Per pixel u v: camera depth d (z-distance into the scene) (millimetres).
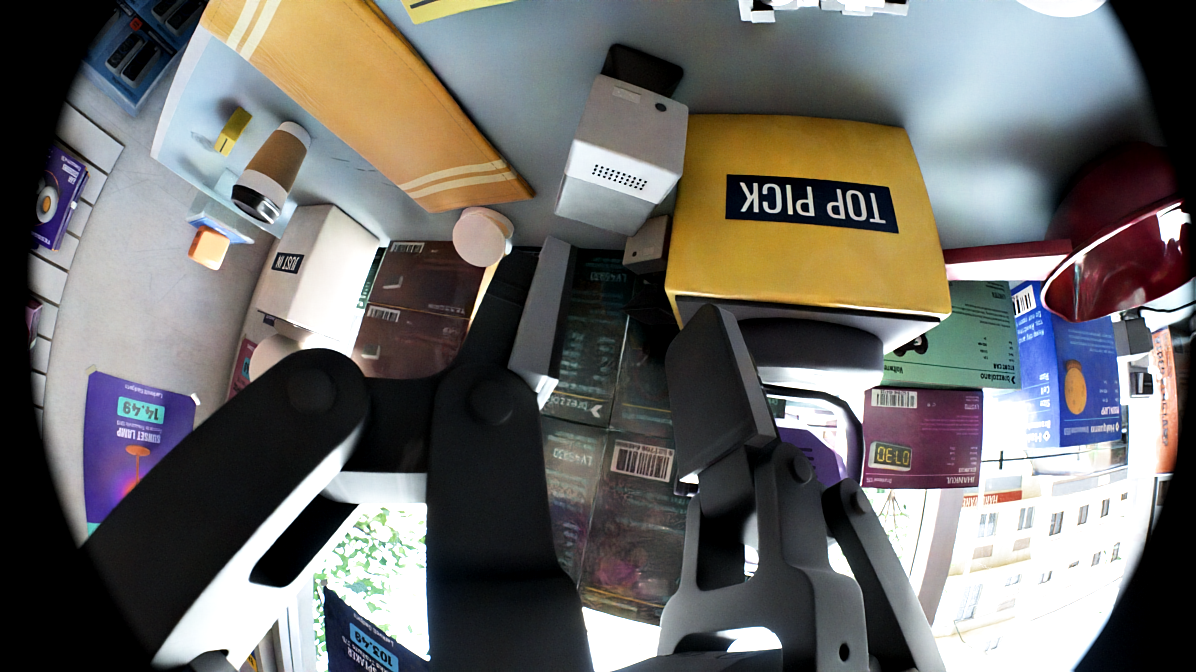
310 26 145
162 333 520
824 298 151
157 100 354
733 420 60
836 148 174
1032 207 159
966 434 243
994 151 142
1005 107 109
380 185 371
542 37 175
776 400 338
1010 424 244
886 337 166
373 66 191
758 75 174
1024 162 132
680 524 319
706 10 142
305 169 343
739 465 55
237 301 805
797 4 99
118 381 348
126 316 389
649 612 289
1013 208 173
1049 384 189
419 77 202
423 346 455
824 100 174
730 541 56
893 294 139
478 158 294
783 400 336
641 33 165
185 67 136
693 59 175
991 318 256
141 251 428
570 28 167
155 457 441
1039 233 176
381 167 326
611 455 361
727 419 61
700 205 187
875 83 148
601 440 369
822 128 181
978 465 225
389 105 233
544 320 51
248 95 202
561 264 63
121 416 343
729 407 62
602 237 421
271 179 235
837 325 162
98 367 281
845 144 173
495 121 255
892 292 139
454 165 313
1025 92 91
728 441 58
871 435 285
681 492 189
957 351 258
